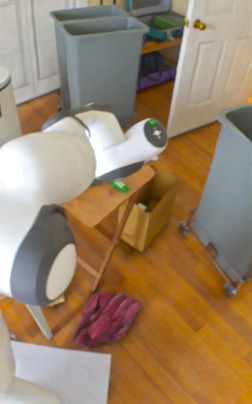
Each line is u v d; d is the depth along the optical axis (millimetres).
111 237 1462
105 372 831
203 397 1336
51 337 1470
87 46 1722
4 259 320
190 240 1900
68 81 2051
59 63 2134
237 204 1349
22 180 370
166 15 2720
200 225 1714
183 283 1719
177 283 1717
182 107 2292
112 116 693
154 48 2599
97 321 1463
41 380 798
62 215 399
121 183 1219
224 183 1395
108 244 1842
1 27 2061
